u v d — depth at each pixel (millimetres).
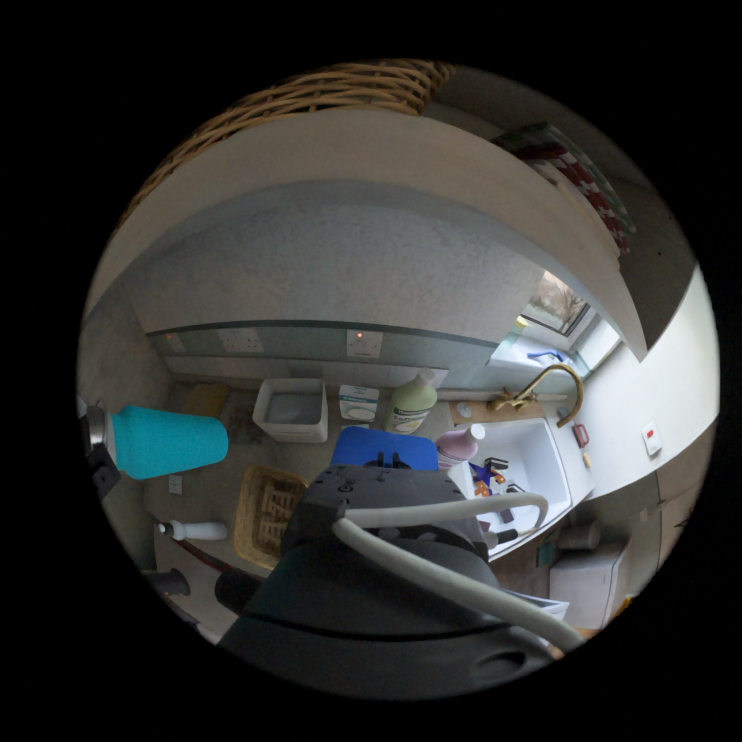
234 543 181
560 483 545
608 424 530
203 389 446
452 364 541
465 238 257
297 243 236
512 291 344
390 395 616
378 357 483
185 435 100
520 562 842
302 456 451
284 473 331
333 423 537
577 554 633
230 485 324
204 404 392
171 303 207
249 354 424
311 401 477
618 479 371
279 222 194
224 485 316
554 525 1063
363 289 335
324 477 99
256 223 179
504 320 413
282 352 439
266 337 390
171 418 88
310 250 253
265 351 426
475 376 600
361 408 500
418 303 371
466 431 363
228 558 180
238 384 496
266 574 202
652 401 260
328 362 482
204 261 185
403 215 224
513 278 317
